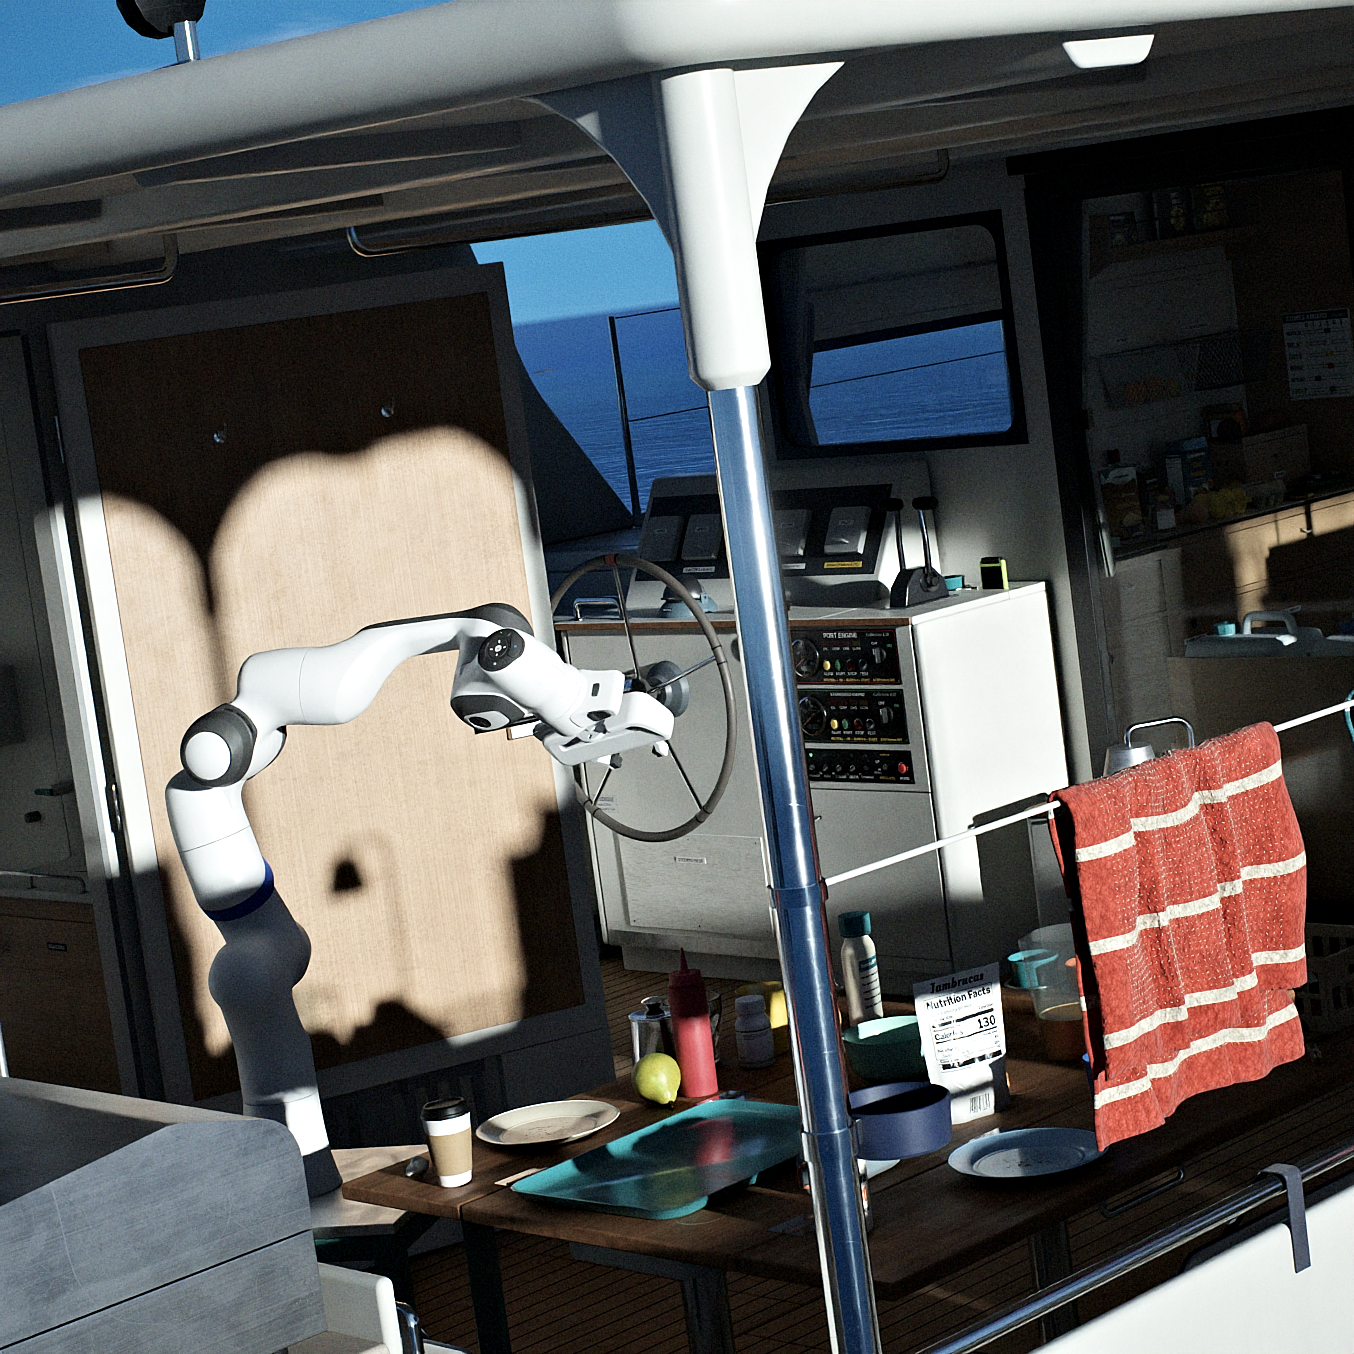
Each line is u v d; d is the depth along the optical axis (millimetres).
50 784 7403
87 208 4043
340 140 3300
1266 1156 6441
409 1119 6537
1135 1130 3044
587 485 9875
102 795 6256
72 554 6209
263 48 2929
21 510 7282
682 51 2565
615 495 9956
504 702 4518
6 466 7293
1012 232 8068
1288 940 3183
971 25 2758
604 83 2694
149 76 3054
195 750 4594
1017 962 4829
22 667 7397
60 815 7396
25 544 7296
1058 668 8217
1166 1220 6131
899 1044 4430
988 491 8276
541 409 9746
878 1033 4566
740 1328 5855
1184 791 3070
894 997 8173
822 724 8122
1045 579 8195
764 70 2679
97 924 6308
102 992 6553
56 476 6184
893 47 3028
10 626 7402
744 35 2564
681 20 2548
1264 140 7491
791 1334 5786
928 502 7980
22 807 7505
